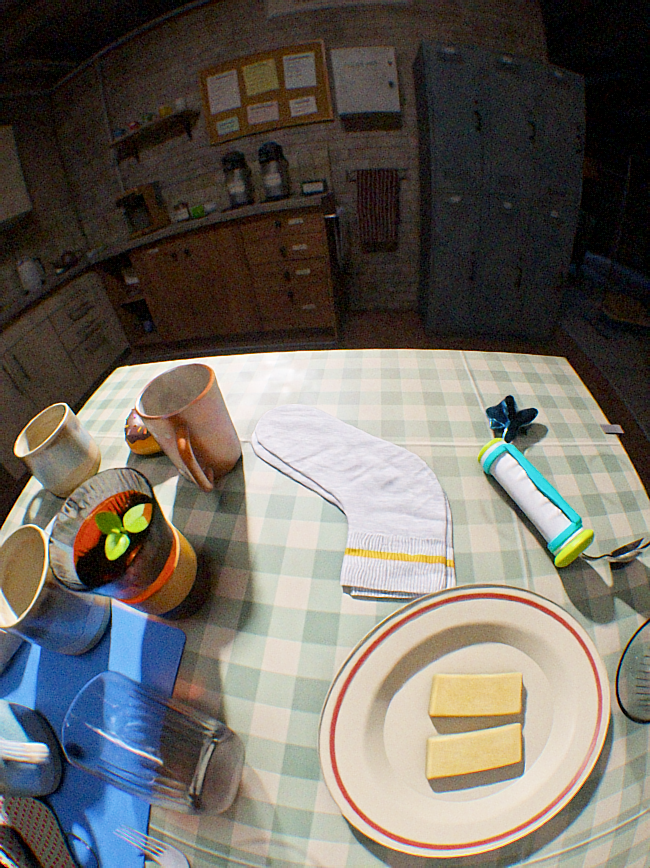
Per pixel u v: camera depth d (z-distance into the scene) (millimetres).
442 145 1061
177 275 1611
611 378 1460
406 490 261
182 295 1710
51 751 84
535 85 664
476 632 165
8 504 1069
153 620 196
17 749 53
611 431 276
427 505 248
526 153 973
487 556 212
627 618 143
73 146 1235
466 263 1505
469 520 237
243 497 279
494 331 1778
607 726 90
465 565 210
